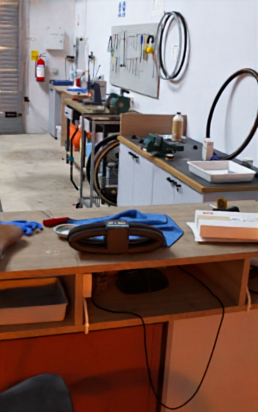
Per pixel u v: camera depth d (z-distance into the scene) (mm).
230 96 3915
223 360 1810
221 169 3454
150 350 1660
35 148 8064
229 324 1769
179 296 1716
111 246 1522
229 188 3056
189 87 4610
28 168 6784
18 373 1535
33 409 881
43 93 9236
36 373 1554
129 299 1678
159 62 5234
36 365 1546
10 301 1611
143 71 5667
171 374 1755
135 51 5893
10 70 8877
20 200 5416
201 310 1629
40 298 1643
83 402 1639
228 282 1730
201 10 4295
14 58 8846
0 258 1404
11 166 6846
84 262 1477
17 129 9198
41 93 9225
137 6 5829
